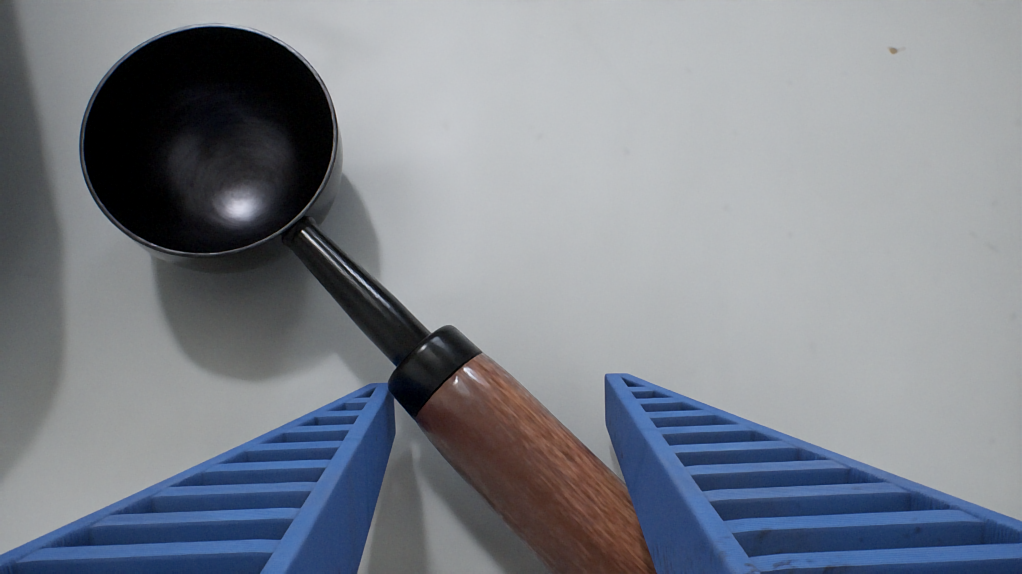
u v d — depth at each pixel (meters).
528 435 0.138
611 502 0.136
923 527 0.083
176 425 0.166
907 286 0.174
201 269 0.156
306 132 0.177
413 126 0.186
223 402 0.168
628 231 0.178
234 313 0.173
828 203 0.180
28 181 0.183
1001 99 0.187
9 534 0.160
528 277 0.175
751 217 0.179
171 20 0.195
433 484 0.163
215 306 0.174
